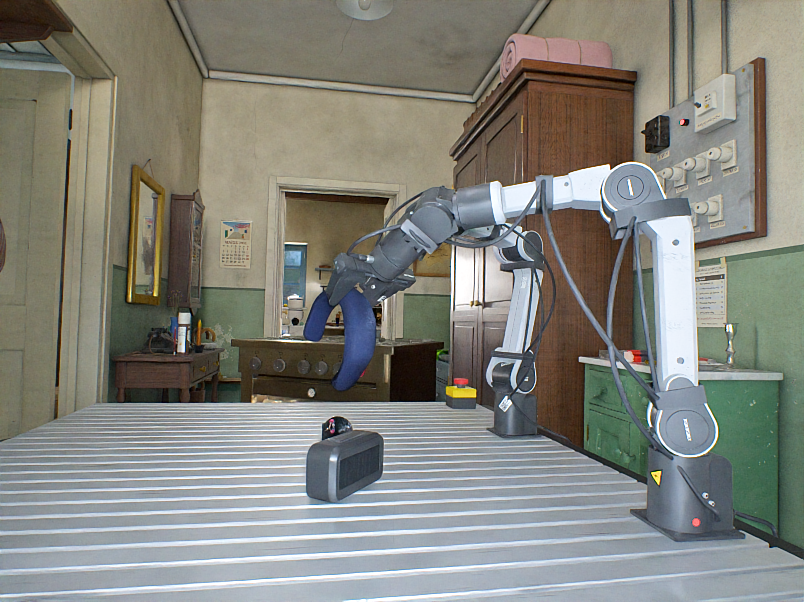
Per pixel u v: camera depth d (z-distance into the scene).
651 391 0.559
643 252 2.109
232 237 4.119
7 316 2.207
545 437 1.077
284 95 4.226
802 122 1.417
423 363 2.679
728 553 0.535
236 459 0.854
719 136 1.653
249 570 0.477
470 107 4.482
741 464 1.435
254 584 0.458
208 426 1.109
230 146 4.144
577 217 2.126
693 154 1.769
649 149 1.932
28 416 2.204
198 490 0.694
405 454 0.912
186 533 0.555
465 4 3.177
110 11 2.302
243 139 4.162
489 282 2.466
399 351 2.283
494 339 2.373
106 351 2.359
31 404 2.208
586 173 0.635
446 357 3.609
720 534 0.574
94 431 1.025
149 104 2.873
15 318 2.211
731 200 1.598
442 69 4.009
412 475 0.788
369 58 3.867
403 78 4.175
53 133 2.255
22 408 2.202
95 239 2.311
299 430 1.088
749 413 1.444
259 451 0.907
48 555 0.493
